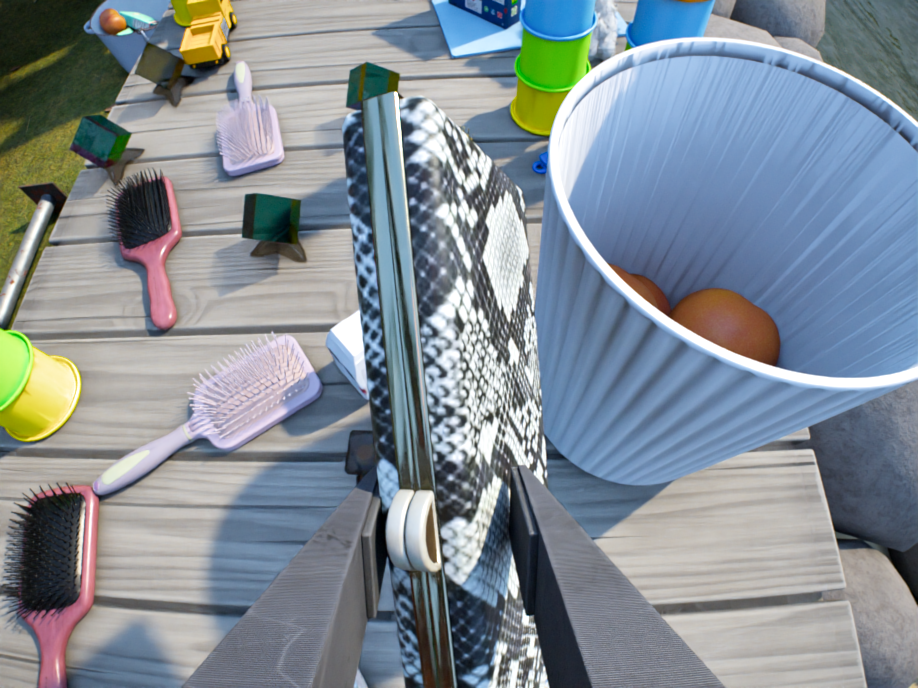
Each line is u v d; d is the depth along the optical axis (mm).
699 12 472
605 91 285
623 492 459
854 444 820
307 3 840
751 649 396
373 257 108
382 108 102
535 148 655
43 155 1489
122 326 555
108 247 608
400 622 116
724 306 363
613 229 421
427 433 107
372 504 111
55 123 1559
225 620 420
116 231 620
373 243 106
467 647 110
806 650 392
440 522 109
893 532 829
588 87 268
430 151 102
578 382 308
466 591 109
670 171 369
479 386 117
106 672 399
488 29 770
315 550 91
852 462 823
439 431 107
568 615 74
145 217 593
